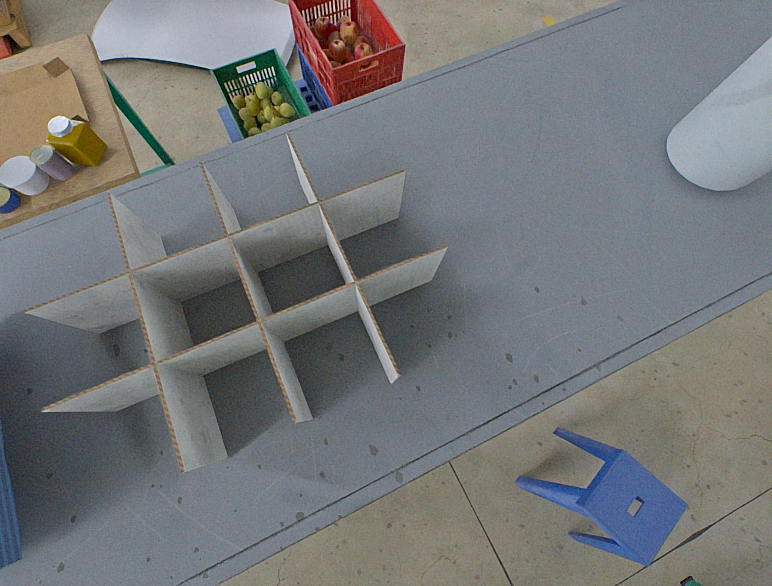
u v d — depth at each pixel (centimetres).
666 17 55.6
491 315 41.5
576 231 44.7
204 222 44.9
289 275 42.8
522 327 41.1
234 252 33.7
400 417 38.2
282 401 38.6
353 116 49.8
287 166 47.3
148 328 31.9
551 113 50.1
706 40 54.2
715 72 52.4
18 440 37.3
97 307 35.8
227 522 35.2
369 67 177.5
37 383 39.0
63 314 34.5
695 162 44.0
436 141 48.6
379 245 44.0
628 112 50.2
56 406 29.7
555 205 45.8
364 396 38.8
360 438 37.5
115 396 33.6
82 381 39.1
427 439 37.5
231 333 31.4
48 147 114.4
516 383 39.2
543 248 44.0
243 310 41.5
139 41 230.6
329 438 37.5
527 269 43.2
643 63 52.8
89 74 134.7
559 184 46.7
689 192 46.4
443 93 51.0
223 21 233.6
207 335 40.7
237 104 201.4
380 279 34.5
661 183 46.8
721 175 43.1
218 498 35.8
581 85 51.6
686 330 41.2
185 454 29.3
